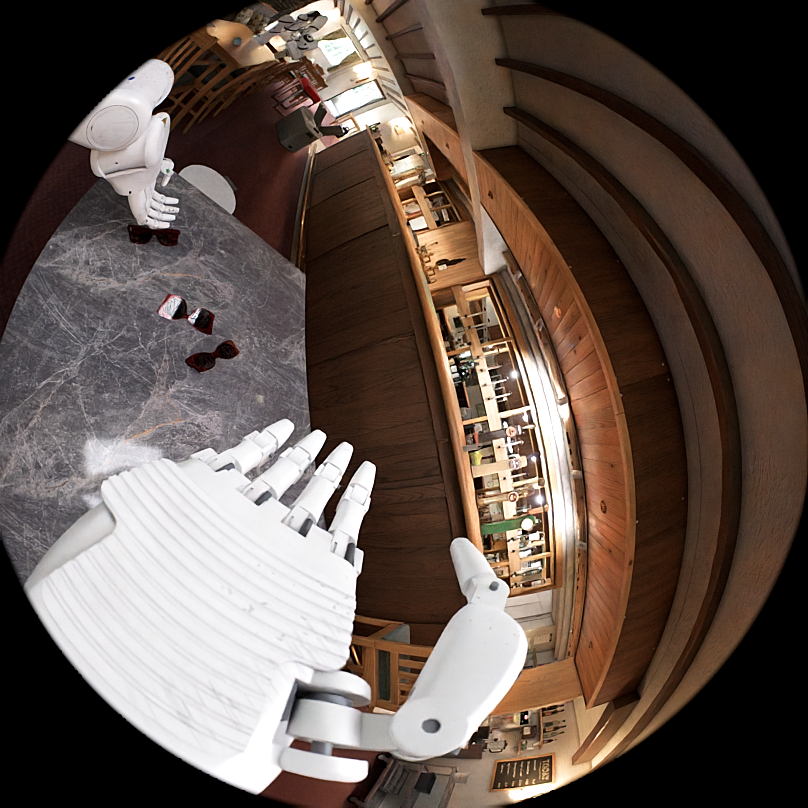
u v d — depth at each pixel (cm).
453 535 120.4
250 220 142.1
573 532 216.4
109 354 21.3
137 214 15.5
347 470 149.8
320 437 15.2
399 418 143.2
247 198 136.5
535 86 43.9
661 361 71.3
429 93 162.1
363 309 163.9
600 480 102.0
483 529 145.2
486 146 118.2
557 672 85.8
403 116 385.7
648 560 58.0
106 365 20.7
